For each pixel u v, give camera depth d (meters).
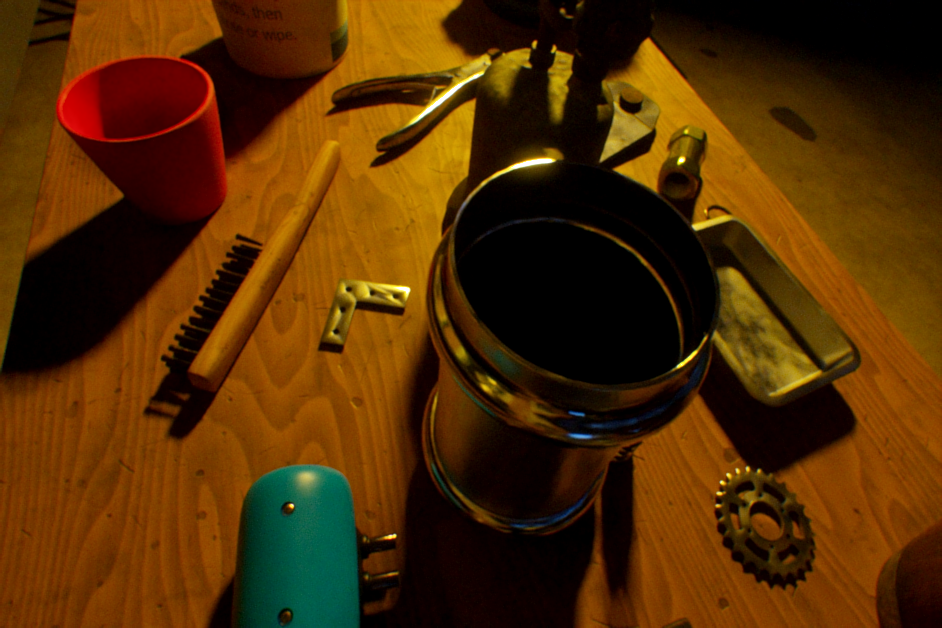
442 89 0.597
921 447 0.405
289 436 0.353
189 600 0.294
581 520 0.344
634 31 0.250
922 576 0.297
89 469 0.327
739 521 0.353
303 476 0.282
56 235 0.423
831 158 2.124
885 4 3.071
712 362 0.427
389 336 0.406
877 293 1.719
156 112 0.440
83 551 0.302
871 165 2.129
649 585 0.326
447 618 0.304
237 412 0.358
